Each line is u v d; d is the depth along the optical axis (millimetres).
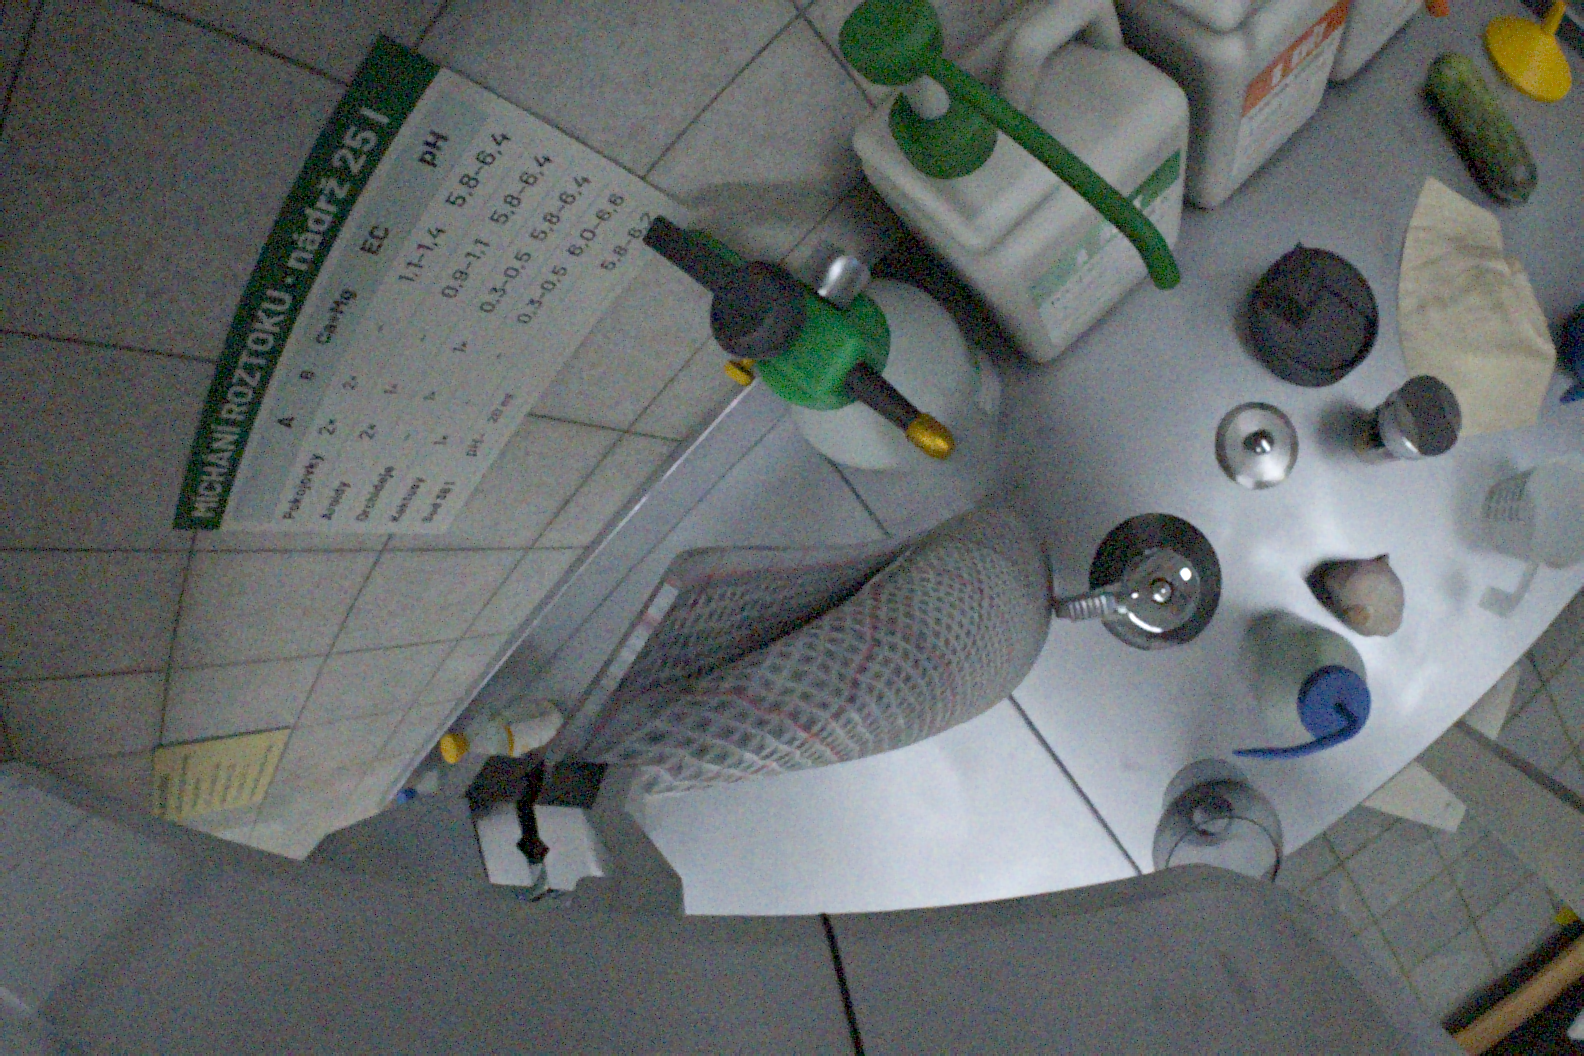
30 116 101
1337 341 389
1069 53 305
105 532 246
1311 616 420
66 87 107
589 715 109
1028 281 349
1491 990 762
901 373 378
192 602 333
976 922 61
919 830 555
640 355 459
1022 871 511
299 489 336
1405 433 306
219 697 420
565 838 95
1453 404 289
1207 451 463
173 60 134
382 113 211
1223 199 434
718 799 651
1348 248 405
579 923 59
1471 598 354
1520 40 274
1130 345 491
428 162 244
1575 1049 436
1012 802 520
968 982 53
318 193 218
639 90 284
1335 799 397
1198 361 466
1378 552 396
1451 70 308
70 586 244
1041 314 402
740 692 158
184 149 162
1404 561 385
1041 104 313
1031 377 528
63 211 136
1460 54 298
